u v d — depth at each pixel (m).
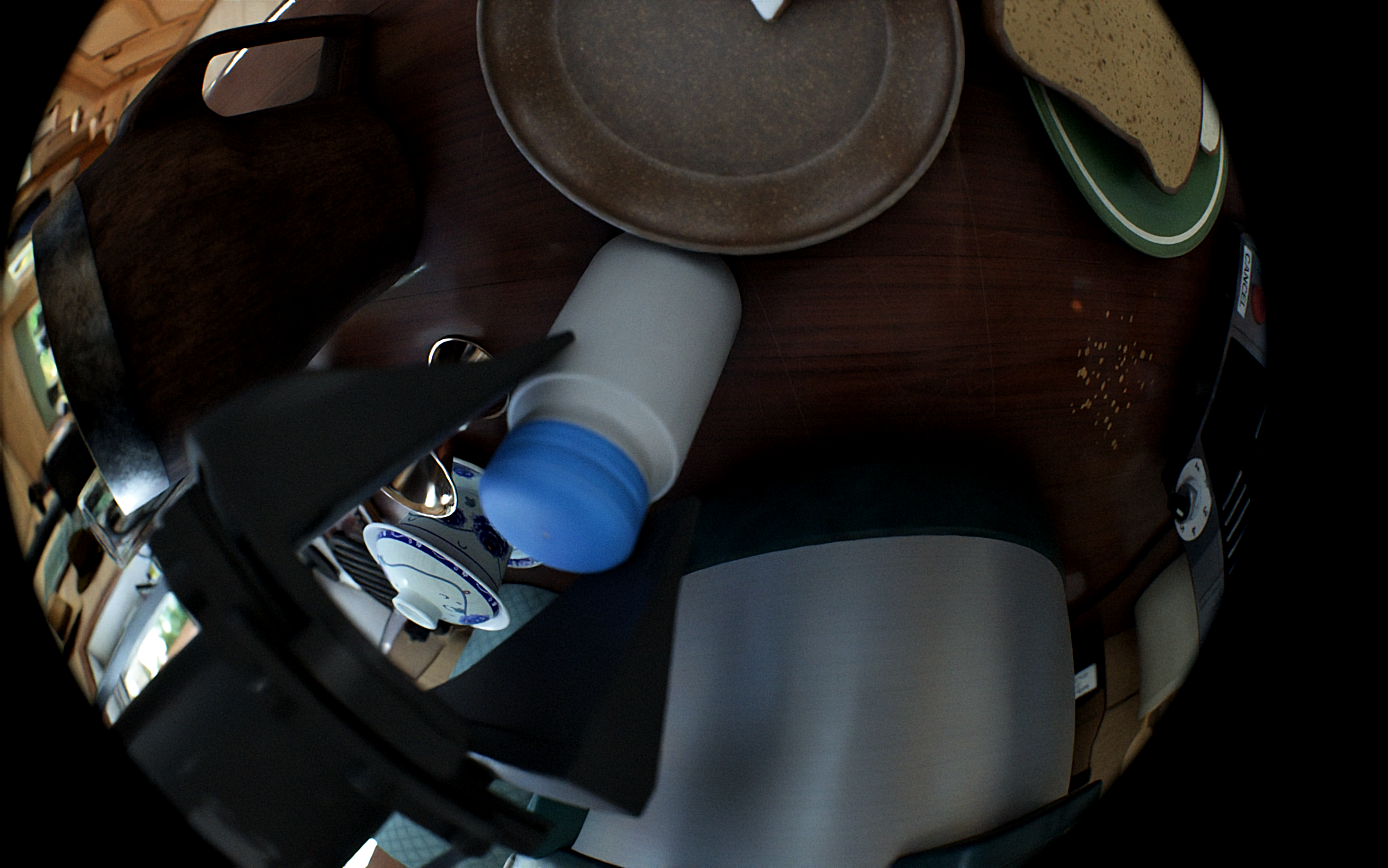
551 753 0.064
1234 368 0.056
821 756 0.090
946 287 0.151
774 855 0.066
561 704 0.075
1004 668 0.090
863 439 0.198
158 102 0.067
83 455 0.847
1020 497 0.150
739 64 0.130
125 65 0.674
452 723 0.050
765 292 0.176
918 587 0.125
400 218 0.182
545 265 0.196
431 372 0.080
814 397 0.194
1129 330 0.121
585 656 0.086
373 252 0.171
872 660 0.110
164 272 0.073
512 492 0.100
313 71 0.166
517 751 0.068
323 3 0.143
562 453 0.099
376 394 0.069
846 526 0.154
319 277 0.140
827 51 0.119
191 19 0.873
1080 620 0.230
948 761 0.071
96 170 0.051
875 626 0.120
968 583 0.120
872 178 0.127
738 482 0.233
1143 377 0.126
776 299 0.176
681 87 0.139
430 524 0.250
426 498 0.211
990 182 0.124
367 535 0.252
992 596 0.114
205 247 0.085
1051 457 0.170
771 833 0.073
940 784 0.066
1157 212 0.081
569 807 0.109
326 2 0.143
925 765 0.073
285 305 0.122
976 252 0.140
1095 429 0.152
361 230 0.158
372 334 0.251
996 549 0.129
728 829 0.080
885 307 0.164
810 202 0.140
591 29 0.134
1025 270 0.135
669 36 0.130
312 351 0.156
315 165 0.131
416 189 0.191
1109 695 0.175
